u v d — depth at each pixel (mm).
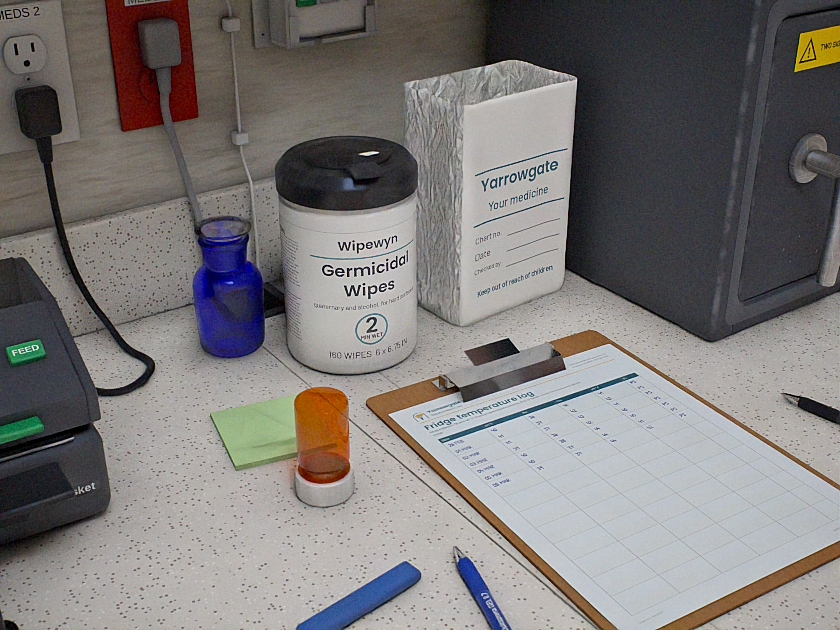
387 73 1059
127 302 971
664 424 827
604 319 985
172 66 926
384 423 834
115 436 820
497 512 732
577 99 998
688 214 924
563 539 708
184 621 647
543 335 959
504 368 880
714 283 920
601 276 1036
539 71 985
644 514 730
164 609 656
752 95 847
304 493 743
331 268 851
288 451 794
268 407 847
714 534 712
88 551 703
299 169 836
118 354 930
